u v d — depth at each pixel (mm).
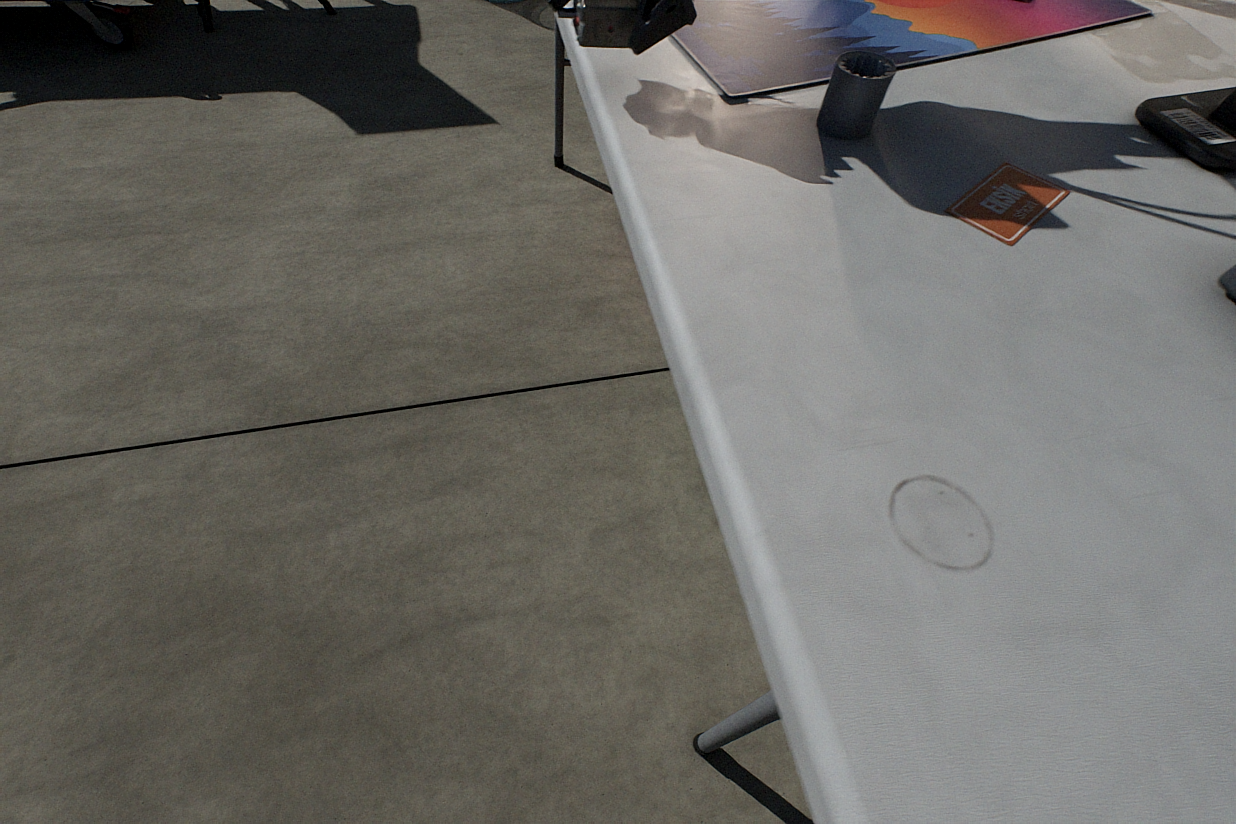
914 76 524
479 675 897
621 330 1311
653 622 948
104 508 1042
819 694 232
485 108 1841
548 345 1281
